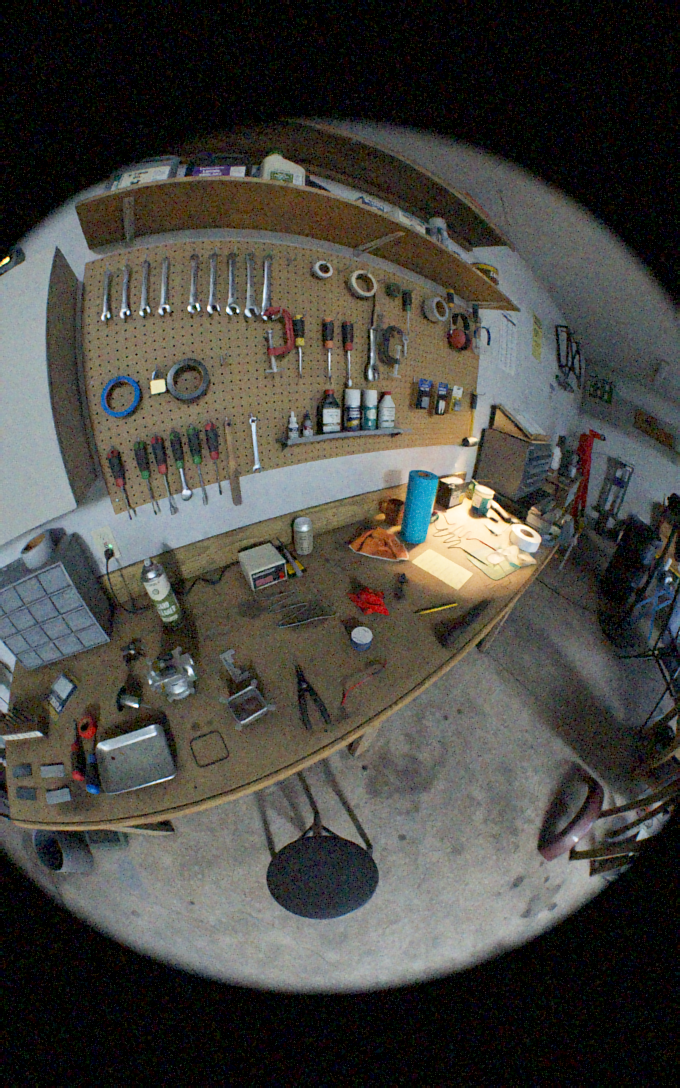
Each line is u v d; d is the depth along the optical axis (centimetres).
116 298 31.9
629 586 156.7
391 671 60.4
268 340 57.2
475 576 87.8
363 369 80.8
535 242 45.9
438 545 103.5
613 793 45.1
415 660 62.5
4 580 37.9
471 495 139.8
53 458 32.1
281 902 27.1
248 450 77.0
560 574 221.8
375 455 106.9
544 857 37.7
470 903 32.6
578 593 196.2
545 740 98.9
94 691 49.0
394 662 62.5
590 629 158.2
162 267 31.4
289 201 24.5
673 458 137.1
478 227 40.6
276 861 38.4
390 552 97.4
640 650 121.7
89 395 43.0
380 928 31.4
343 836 78.0
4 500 27.2
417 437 111.0
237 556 94.4
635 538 143.1
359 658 63.8
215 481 76.4
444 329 85.5
